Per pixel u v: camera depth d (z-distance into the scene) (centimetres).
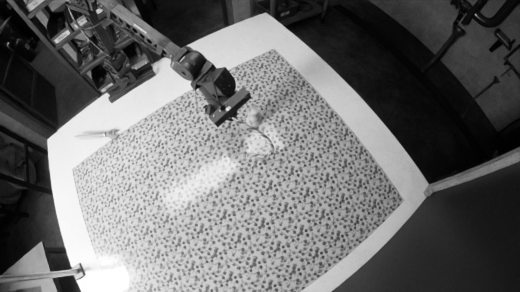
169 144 79.2
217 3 255.5
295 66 91.6
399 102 186.4
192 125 81.9
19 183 118.2
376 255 60.1
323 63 92.1
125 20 42.2
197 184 73.2
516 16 85.6
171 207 70.4
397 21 241.2
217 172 74.6
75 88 212.6
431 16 186.8
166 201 71.2
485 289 16.2
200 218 68.8
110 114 86.4
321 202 69.4
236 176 73.8
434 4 171.6
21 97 138.1
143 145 79.6
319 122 80.5
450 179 55.2
